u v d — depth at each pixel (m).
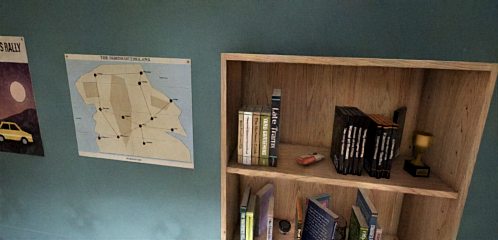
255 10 0.946
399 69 0.879
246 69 0.972
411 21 0.866
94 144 1.210
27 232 1.429
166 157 1.157
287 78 0.953
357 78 0.910
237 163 0.814
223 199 0.807
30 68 1.177
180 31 1.014
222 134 0.756
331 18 0.907
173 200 1.205
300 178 0.751
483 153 0.921
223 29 0.982
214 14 0.975
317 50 0.940
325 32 0.921
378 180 0.735
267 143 0.783
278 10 0.932
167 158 1.157
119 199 1.261
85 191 1.287
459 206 0.683
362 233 0.802
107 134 1.184
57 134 1.236
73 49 1.116
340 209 1.035
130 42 1.061
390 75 0.888
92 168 1.246
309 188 1.038
